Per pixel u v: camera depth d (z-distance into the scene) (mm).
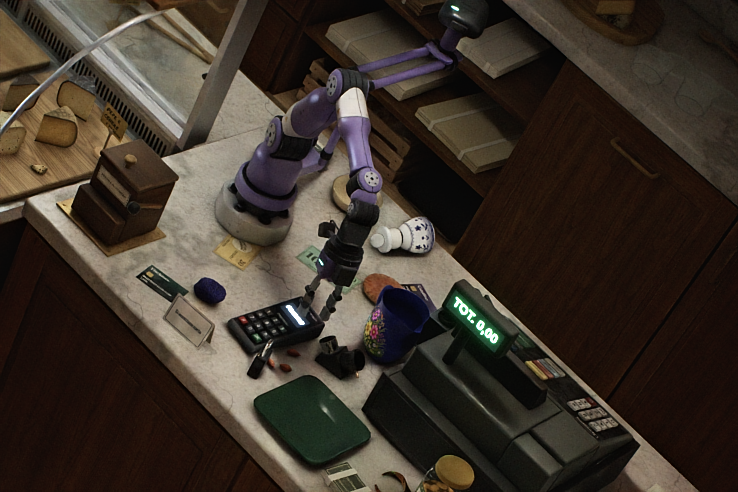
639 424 4824
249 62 5336
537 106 4866
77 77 3691
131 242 3357
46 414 3537
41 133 3601
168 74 3837
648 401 4783
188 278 3357
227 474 3245
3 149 3534
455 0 3481
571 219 4765
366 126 3162
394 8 4963
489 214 4933
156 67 3838
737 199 4426
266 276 3449
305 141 3389
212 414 3185
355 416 3244
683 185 4515
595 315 4809
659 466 3512
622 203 4648
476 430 3155
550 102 4695
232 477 3239
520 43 5004
